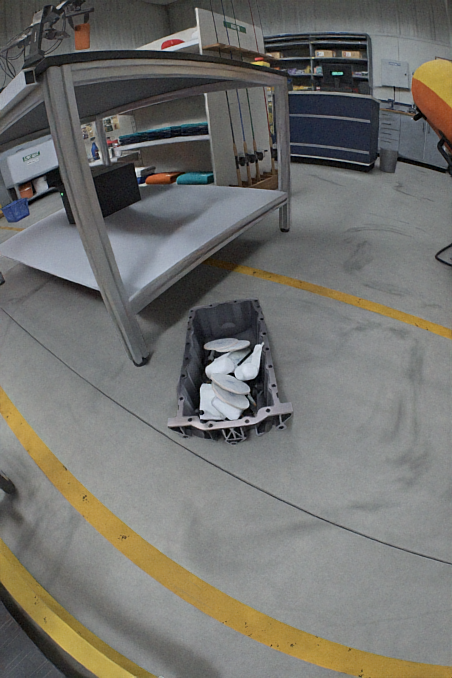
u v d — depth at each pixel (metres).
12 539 0.485
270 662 0.312
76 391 0.842
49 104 0.379
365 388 0.773
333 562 0.461
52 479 0.624
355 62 3.161
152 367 0.895
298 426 0.712
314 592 0.419
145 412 0.776
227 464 0.654
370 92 2.226
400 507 0.521
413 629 0.305
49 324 1.116
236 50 1.279
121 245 1.035
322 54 3.173
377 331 0.933
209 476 0.634
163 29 3.845
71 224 1.376
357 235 1.492
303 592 0.422
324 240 1.451
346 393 0.769
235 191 1.431
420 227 1.603
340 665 0.284
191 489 0.612
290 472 0.626
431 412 0.685
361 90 2.146
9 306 1.283
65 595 0.404
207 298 1.135
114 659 0.237
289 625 0.371
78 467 0.654
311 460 0.642
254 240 1.488
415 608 0.341
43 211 2.860
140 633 0.361
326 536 0.506
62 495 0.593
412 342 0.881
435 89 0.603
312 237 1.482
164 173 2.238
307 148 2.957
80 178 0.515
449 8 1.425
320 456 0.646
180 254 0.918
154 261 0.901
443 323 0.935
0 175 3.164
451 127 0.631
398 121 3.617
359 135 2.524
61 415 0.776
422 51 2.411
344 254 1.331
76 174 0.494
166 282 0.879
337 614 0.374
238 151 1.916
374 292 1.094
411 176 2.876
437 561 0.406
